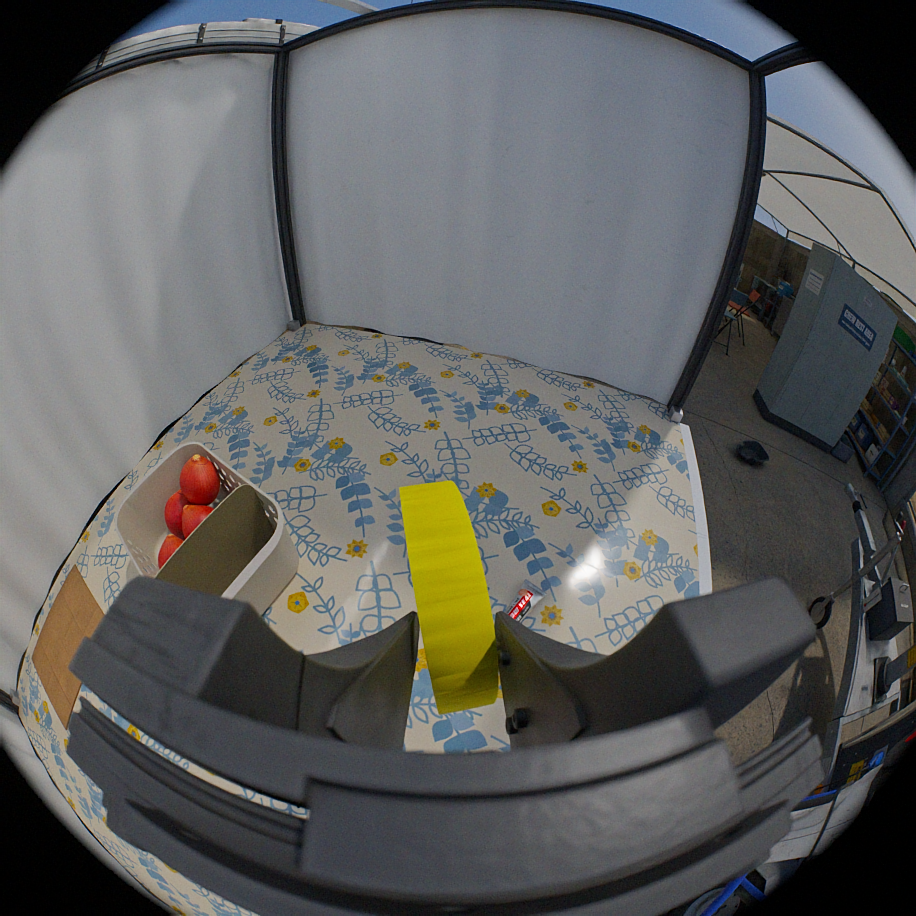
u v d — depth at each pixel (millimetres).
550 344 784
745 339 3876
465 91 421
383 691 69
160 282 486
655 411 748
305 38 284
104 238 295
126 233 338
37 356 240
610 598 438
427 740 307
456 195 612
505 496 559
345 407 697
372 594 435
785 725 716
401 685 89
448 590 109
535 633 89
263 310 822
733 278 476
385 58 366
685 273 551
